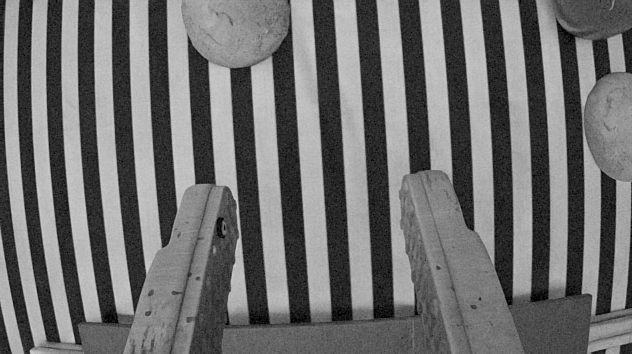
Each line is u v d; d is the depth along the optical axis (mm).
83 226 286
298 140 281
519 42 275
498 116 278
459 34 276
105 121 282
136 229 285
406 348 259
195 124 281
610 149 259
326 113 279
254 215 283
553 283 283
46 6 279
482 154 279
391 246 283
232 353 260
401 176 281
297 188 282
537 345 257
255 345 260
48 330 290
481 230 282
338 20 276
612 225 280
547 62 275
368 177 281
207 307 79
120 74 280
